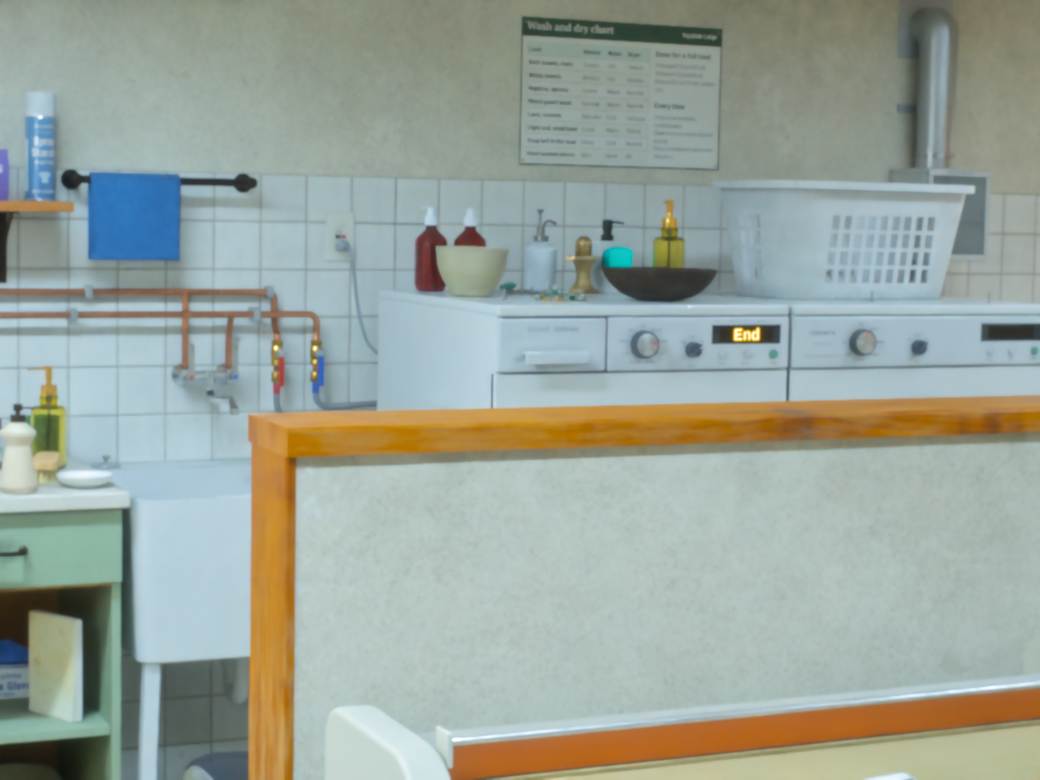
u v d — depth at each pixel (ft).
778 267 15.085
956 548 7.914
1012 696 6.887
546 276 15.406
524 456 7.112
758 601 7.563
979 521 7.948
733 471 7.467
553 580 7.203
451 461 7.000
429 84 15.755
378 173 15.649
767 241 15.127
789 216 14.923
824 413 7.570
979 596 7.982
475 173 15.981
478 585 7.085
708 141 16.800
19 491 12.850
